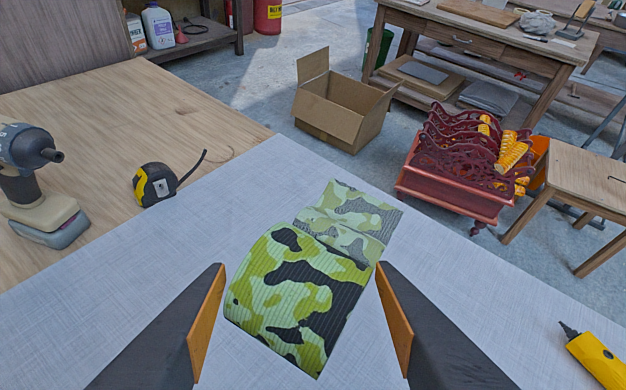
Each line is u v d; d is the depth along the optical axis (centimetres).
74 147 68.4
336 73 232.1
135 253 52.2
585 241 182.1
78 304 45.6
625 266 172.2
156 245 53.6
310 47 337.3
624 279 166.0
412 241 59.9
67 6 81.5
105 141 70.8
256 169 69.3
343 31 381.8
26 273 48.1
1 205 48.4
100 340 42.6
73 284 47.5
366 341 46.1
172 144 72.5
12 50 77.6
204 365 41.8
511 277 56.5
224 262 52.7
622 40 215.6
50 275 48.1
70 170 63.7
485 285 54.8
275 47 327.8
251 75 280.0
